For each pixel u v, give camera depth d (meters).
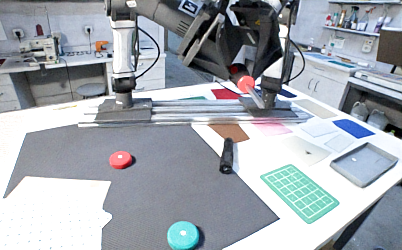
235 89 1.163
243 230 0.422
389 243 1.320
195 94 1.059
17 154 0.572
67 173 0.526
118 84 0.698
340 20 2.379
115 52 0.622
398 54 1.869
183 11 0.298
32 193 0.450
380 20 2.027
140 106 0.794
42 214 0.407
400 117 2.157
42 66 1.795
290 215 0.460
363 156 0.672
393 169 0.621
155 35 2.775
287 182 0.551
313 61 2.419
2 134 0.652
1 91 1.766
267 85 0.812
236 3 0.359
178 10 0.297
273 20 0.319
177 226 0.400
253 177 0.568
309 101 1.094
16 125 0.707
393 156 0.653
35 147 0.606
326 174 0.589
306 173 0.590
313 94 2.515
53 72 2.353
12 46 2.059
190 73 4.540
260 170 0.595
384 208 1.586
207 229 0.421
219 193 0.511
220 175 0.566
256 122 0.831
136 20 0.512
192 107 0.851
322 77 2.359
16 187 0.462
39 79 2.309
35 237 0.363
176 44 5.858
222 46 0.379
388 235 1.372
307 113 0.954
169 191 0.507
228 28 0.391
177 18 0.302
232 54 0.427
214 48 0.329
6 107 1.842
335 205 0.483
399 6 1.988
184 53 0.341
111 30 2.481
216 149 0.671
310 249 0.387
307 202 0.491
